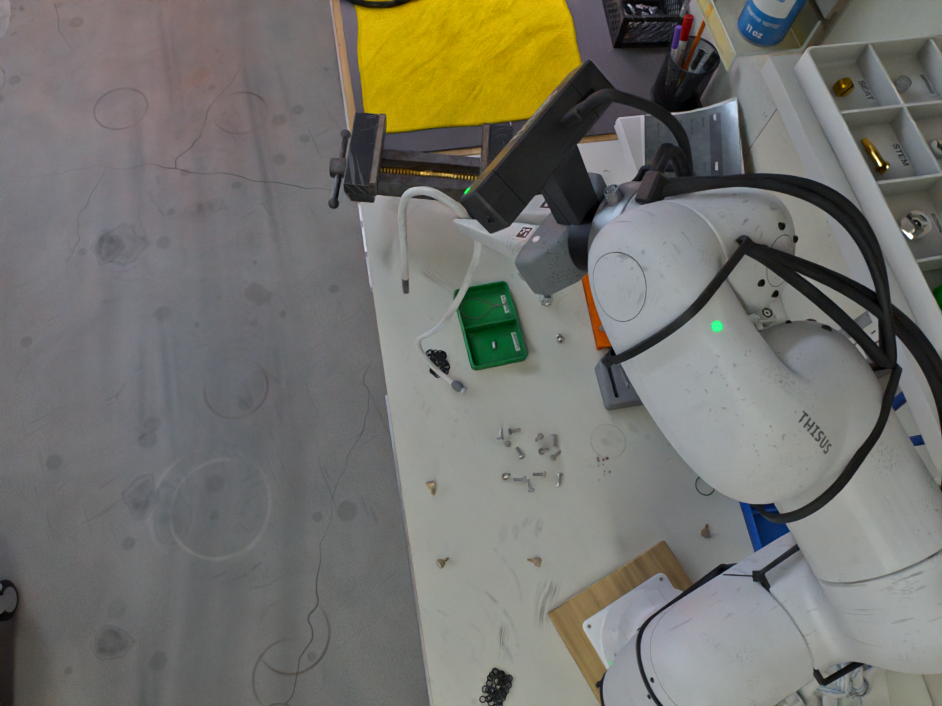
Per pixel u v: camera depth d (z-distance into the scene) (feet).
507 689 2.674
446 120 3.735
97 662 5.306
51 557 5.587
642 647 1.399
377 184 3.119
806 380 1.061
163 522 5.747
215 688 5.284
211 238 6.827
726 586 1.381
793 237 1.200
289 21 8.013
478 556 2.875
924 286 1.644
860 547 1.095
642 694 1.416
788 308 3.390
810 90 1.934
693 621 1.333
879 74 1.934
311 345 6.440
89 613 5.440
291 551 5.714
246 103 7.507
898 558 1.070
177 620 5.458
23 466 5.860
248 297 6.597
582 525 2.948
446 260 3.418
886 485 1.083
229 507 5.825
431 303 3.321
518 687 2.688
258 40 7.874
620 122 3.713
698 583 1.488
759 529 2.967
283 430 6.110
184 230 6.846
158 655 5.351
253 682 5.316
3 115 7.284
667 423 1.150
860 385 1.114
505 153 1.304
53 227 6.782
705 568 2.904
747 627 1.294
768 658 1.269
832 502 1.111
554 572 2.866
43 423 6.015
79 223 6.815
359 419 6.187
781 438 1.030
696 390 1.074
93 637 5.373
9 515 5.696
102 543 5.653
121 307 6.486
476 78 3.857
